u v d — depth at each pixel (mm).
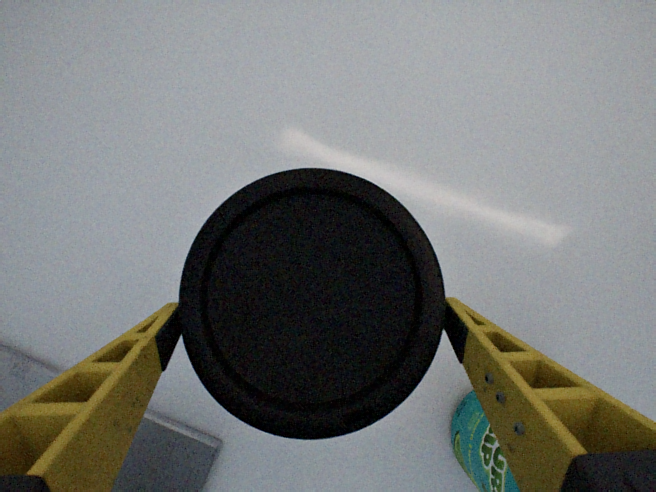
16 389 251
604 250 272
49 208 280
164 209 279
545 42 296
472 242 274
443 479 251
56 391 85
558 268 270
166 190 281
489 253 272
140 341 104
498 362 94
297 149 285
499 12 301
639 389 258
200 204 280
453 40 297
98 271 273
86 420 75
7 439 76
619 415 78
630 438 76
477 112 288
